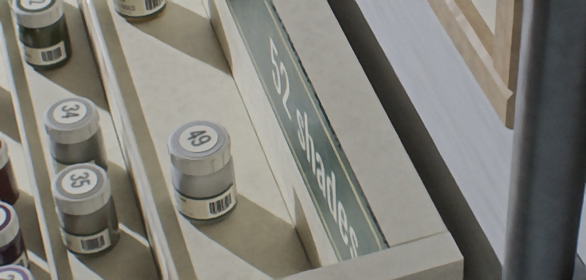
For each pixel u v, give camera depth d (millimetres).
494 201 477
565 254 384
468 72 472
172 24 876
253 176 771
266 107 743
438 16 426
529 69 341
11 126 1008
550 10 325
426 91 528
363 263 475
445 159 525
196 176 717
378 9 570
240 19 682
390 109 589
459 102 490
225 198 733
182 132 723
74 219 791
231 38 809
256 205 754
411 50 536
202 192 722
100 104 922
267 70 639
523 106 351
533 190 366
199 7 890
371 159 515
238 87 828
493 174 471
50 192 858
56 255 817
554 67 335
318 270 472
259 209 751
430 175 551
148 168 775
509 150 449
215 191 725
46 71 948
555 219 372
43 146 890
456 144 506
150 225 777
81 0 953
